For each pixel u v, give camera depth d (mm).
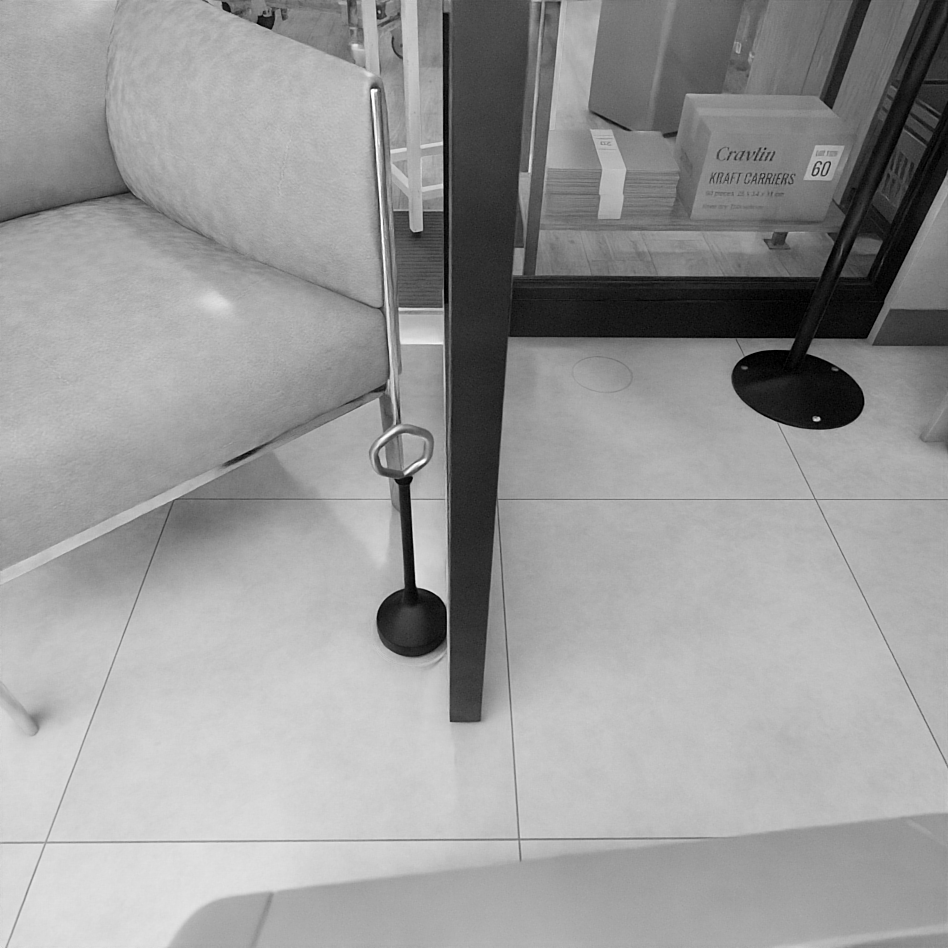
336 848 904
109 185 1152
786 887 258
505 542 1262
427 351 1667
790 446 1449
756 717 1035
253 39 908
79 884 872
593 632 1133
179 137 954
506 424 1487
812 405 1521
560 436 1462
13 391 800
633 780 968
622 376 1608
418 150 1882
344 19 2937
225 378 898
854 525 1300
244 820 926
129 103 1013
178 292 917
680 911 248
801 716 1037
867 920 234
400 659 1095
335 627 1134
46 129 1048
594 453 1427
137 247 983
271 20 3426
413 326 1733
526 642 1119
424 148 2187
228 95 897
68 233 996
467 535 722
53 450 799
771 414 1507
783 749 1001
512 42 411
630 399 1550
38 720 1019
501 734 1012
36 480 794
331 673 1077
